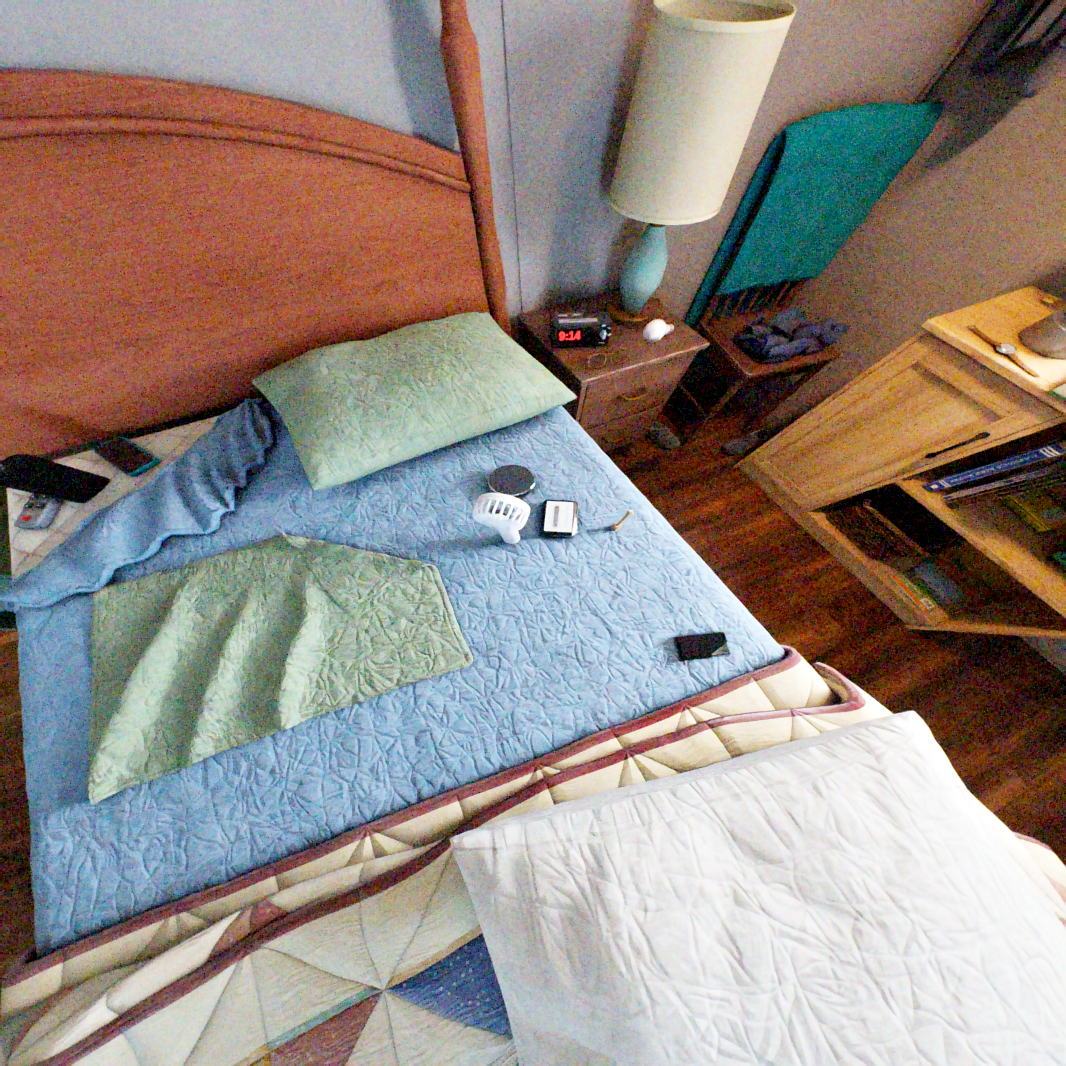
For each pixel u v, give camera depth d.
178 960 0.335
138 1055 0.308
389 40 0.395
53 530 0.584
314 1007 0.324
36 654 0.505
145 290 0.490
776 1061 0.226
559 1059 0.244
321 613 0.525
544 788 0.412
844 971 0.243
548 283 0.776
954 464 0.903
